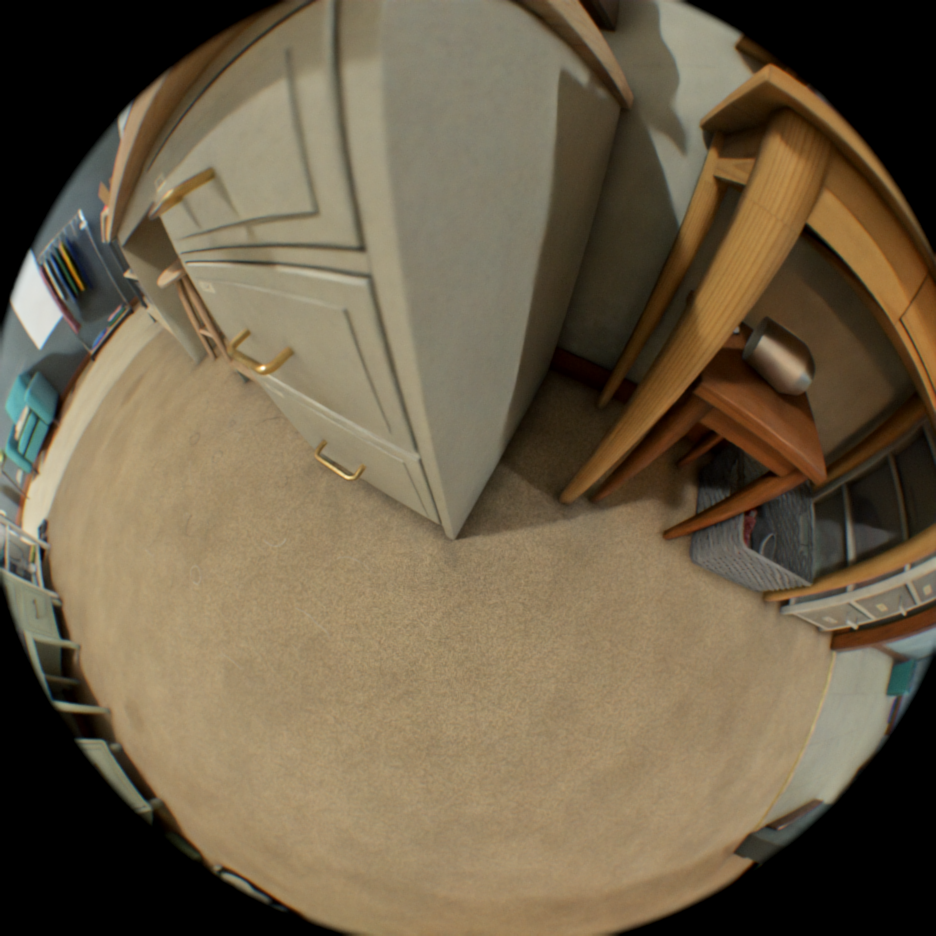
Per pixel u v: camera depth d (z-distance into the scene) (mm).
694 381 285
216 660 409
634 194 362
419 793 330
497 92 67
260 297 163
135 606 398
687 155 239
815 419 432
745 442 299
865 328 193
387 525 616
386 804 303
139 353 942
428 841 249
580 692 460
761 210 93
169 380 815
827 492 480
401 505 639
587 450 727
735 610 522
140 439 670
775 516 599
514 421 638
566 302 574
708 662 465
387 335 145
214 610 470
